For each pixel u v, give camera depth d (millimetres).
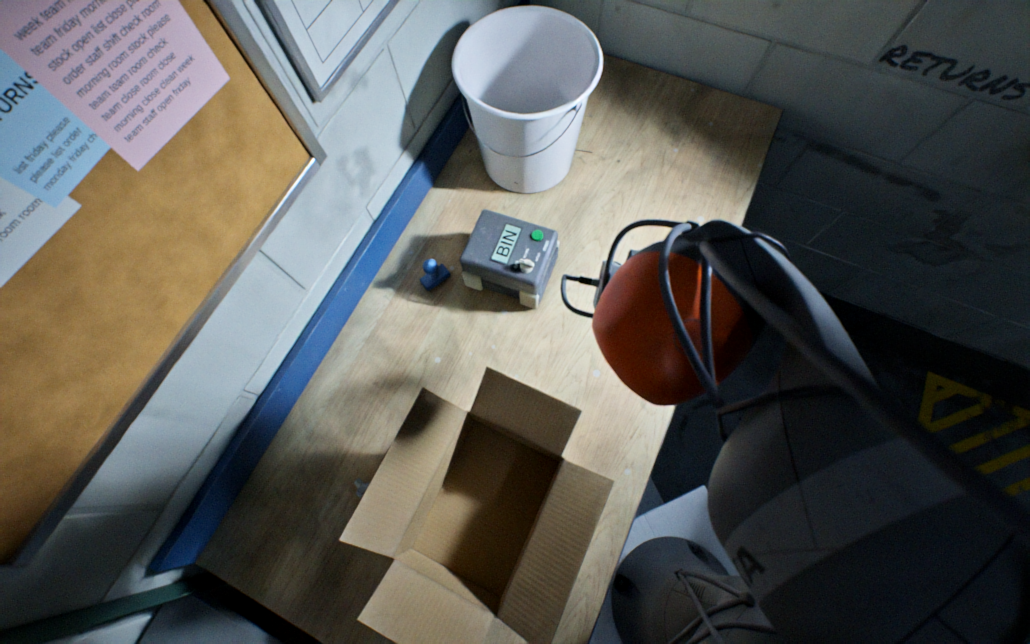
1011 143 967
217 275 613
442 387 904
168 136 480
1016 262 1208
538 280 856
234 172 573
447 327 946
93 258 463
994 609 190
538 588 656
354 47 677
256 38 544
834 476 233
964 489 131
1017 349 1483
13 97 360
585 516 673
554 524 690
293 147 644
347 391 909
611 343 353
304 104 652
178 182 512
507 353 922
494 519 816
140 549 708
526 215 1028
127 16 406
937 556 202
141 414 609
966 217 1159
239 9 515
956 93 934
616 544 799
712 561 827
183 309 585
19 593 552
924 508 213
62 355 473
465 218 1032
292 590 794
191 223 547
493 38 908
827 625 219
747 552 258
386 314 961
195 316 600
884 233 1313
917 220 1229
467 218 1032
